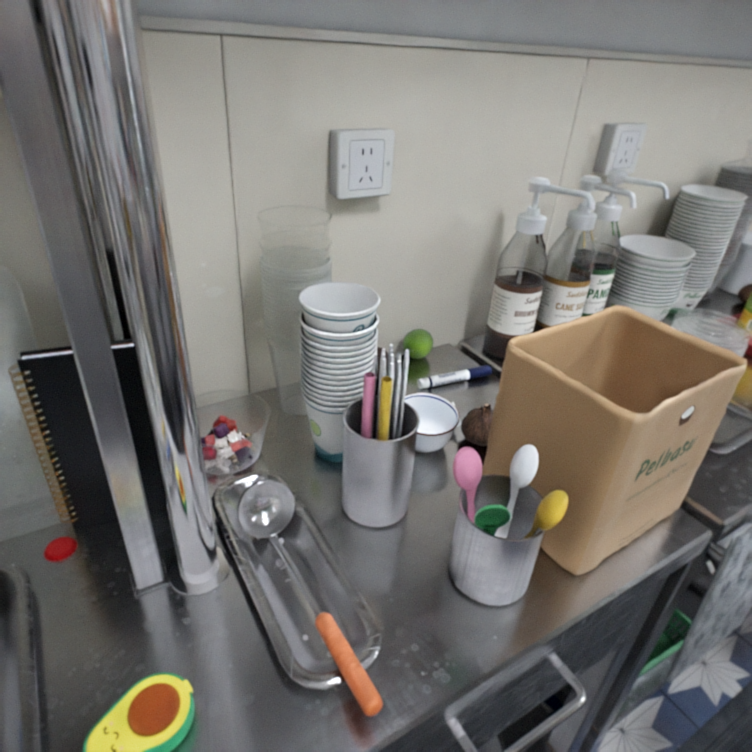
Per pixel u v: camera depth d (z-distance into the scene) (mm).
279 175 697
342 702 445
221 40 595
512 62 798
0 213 563
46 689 442
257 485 587
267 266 667
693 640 765
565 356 638
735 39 1040
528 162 907
